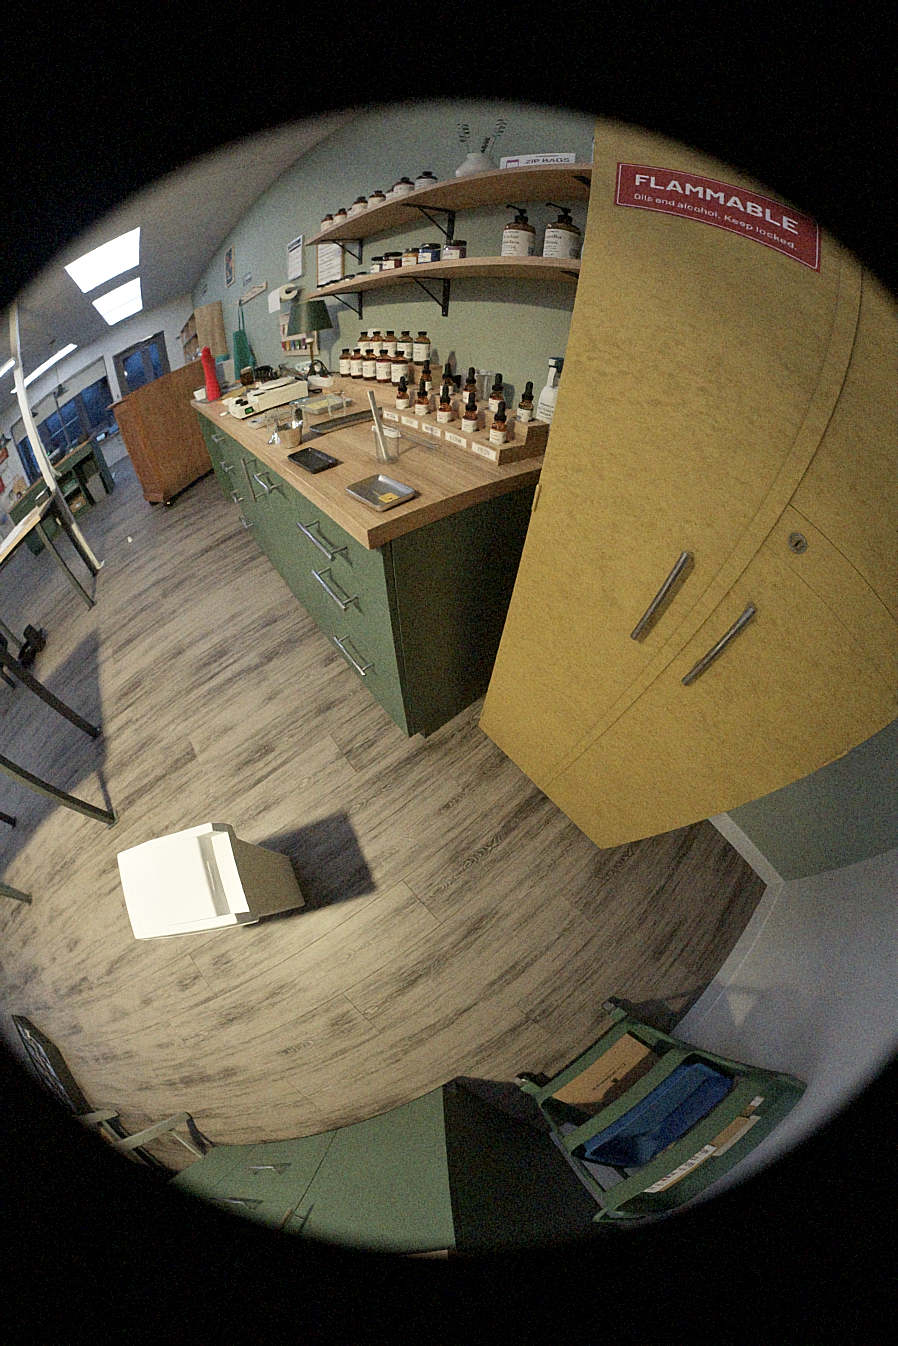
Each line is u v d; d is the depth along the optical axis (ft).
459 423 2.103
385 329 3.005
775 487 0.742
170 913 1.505
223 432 3.343
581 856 3.434
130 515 7.161
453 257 1.384
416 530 1.719
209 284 4.771
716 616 1.246
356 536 1.626
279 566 4.603
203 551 5.912
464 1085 1.908
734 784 1.555
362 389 2.838
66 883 2.252
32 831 2.410
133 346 6.671
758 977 1.827
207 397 4.241
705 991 2.329
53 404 4.866
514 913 3.096
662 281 0.486
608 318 0.762
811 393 0.407
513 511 2.156
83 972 1.523
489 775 3.914
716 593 1.183
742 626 1.049
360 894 3.120
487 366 2.606
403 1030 2.311
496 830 3.580
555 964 2.776
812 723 1.010
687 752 1.773
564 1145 0.710
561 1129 1.332
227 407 3.313
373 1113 1.553
